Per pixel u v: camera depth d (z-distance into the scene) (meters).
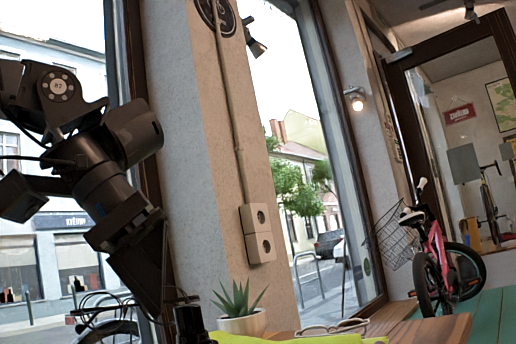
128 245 0.401
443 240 2.038
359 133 2.697
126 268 0.396
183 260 1.107
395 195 2.541
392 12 3.756
